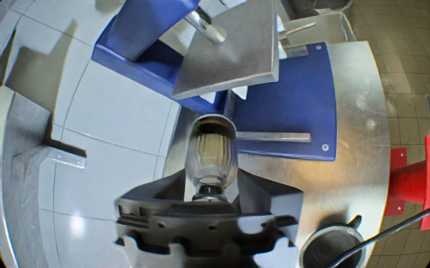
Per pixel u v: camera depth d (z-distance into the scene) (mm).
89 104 347
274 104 378
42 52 209
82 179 325
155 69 322
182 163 579
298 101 337
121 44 220
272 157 377
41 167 229
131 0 130
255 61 175
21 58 155
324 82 301
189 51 300
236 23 226
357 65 273
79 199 308
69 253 233
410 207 368
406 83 553
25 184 125
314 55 332
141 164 475
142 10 147
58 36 237
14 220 59
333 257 188
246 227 52
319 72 315
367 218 181
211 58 237
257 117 401
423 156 383
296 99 341
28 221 112
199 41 287
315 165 301
